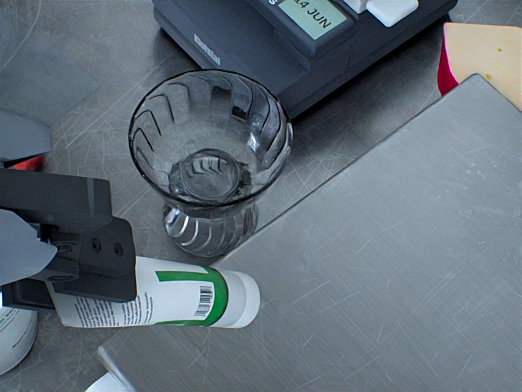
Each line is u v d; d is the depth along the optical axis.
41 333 0.656
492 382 0.550
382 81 0.769
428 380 0.549
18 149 0.290
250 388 0.542
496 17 0.806
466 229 0.596
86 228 0.313
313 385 0.545
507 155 0.623
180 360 0.548
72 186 0.299
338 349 0.555
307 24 0.683
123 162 0.722
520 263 0.587
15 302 0.360
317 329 0.561
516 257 0.589
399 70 0.774
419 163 0.617
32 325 0.632
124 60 0.766
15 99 0.744
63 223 0.305
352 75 0.752
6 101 0.742
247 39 0.709
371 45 0.736
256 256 0.580
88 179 0.303
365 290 0.574
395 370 0.551
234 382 0.543
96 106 0.744
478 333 0.564
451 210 0.602
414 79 0.771
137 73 0.761
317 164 0.730
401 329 0.563
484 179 0.614
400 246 0.588
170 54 0.771
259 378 0.545
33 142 0.297
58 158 0.721
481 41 0.717
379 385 0.546
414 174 0.613
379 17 0.676
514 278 0.582
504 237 0.595
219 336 0.556
